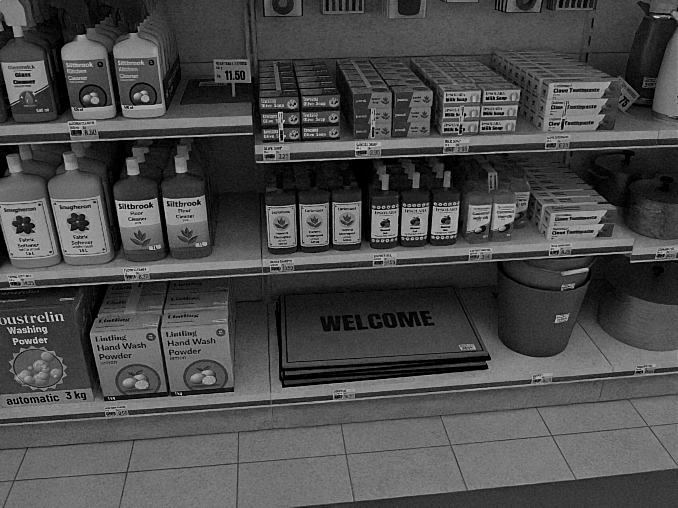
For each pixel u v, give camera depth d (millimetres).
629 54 1980
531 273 1809
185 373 1764
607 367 1900
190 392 1797
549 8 1854
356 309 2069
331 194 1632
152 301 1811
